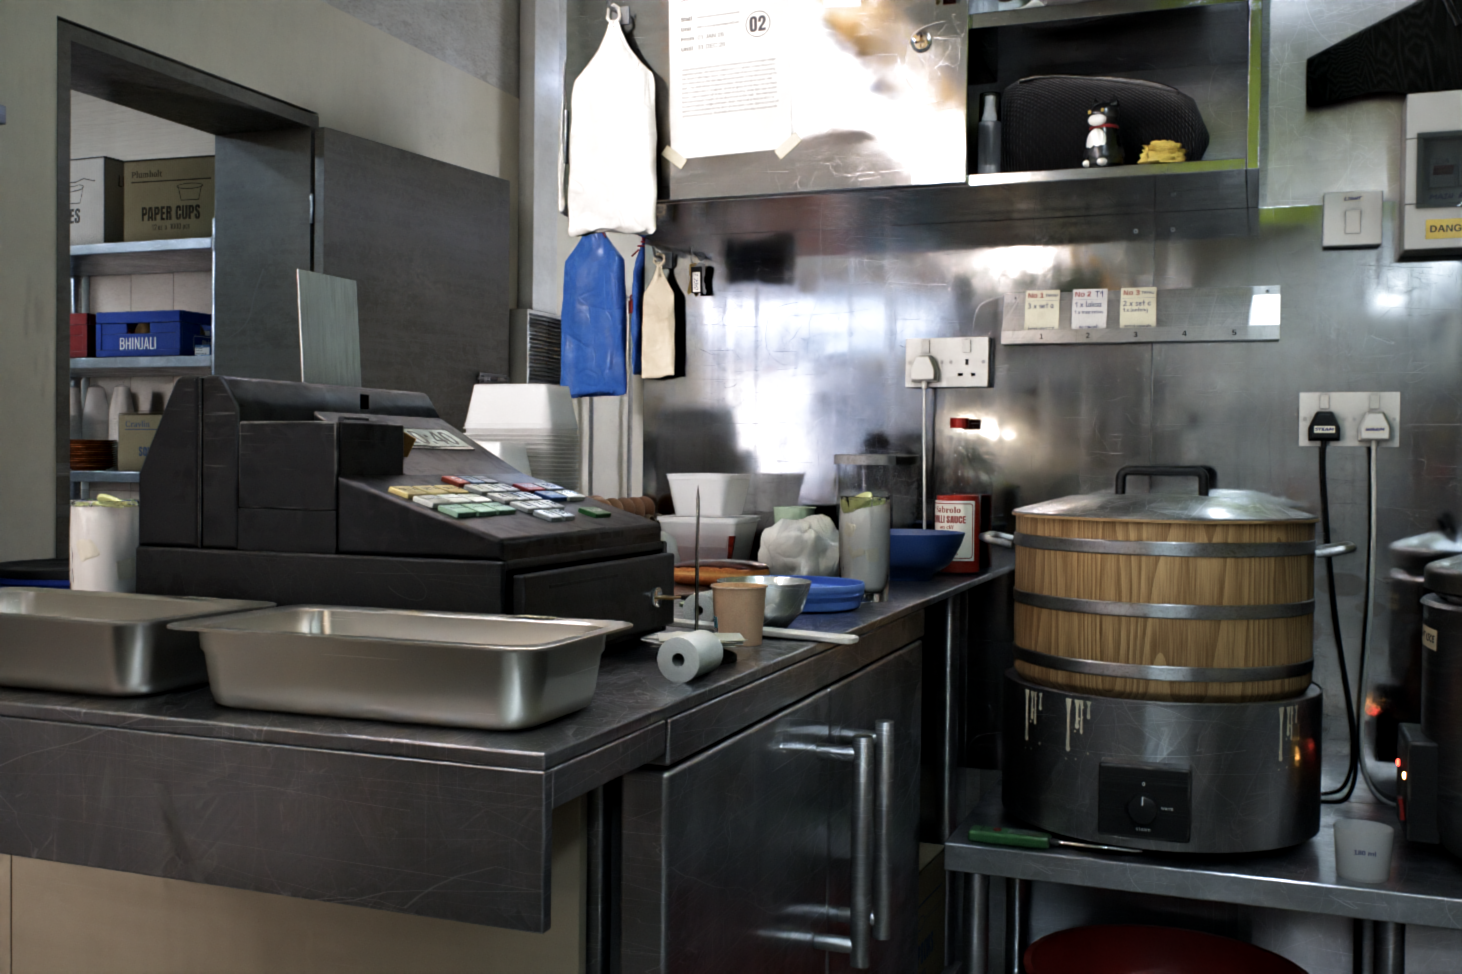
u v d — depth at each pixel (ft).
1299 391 7.440
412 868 3.110
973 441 8.066
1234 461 7.562
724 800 4.068
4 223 10.583
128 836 3.399
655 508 8.789
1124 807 6.135
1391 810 7.215
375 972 3.931
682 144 7.500
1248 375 7.530
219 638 3.412
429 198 15.279
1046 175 6.879
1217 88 7.575
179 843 3.343
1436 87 7.099
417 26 15.694
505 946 3.780
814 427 8.407
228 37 12.834
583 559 4.357
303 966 4.019
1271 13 7.498
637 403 21.442
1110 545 6.300
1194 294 7.606
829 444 8.375
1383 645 7.313
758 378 8.531
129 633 3.541
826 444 8.382
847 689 5.284
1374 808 7.253
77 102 17.277
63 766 3.470
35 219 10.850
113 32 11.551
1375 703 7.330
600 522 4.610
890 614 5.813
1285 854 6.375
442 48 16.179
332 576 4.074
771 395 8.502
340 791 3.176
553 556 4.172
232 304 14.330
